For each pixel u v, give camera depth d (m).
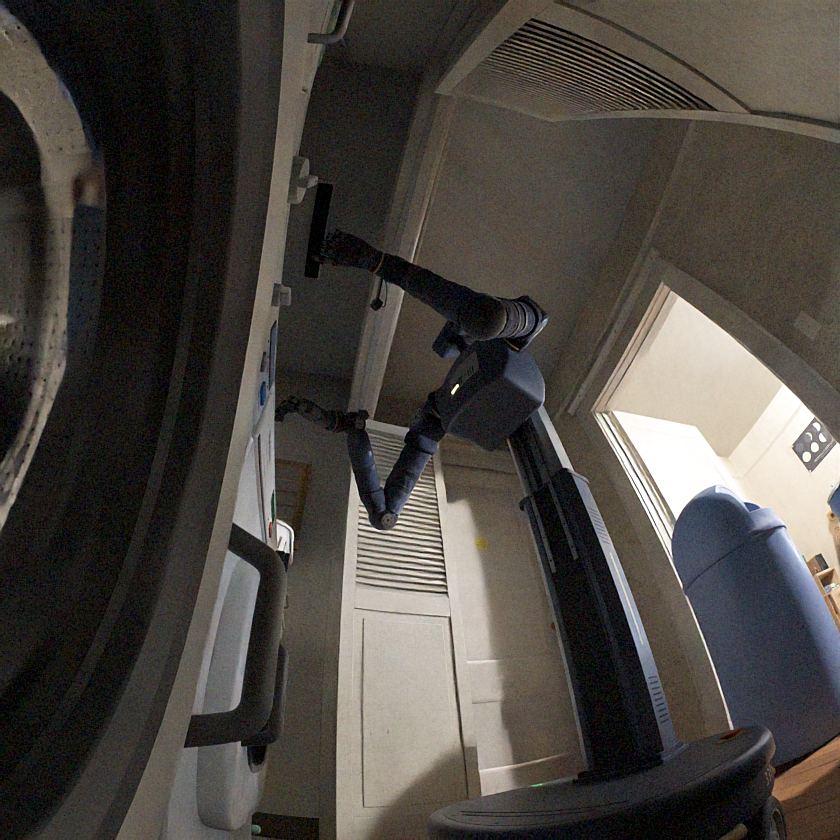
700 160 1.312
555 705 1.384
